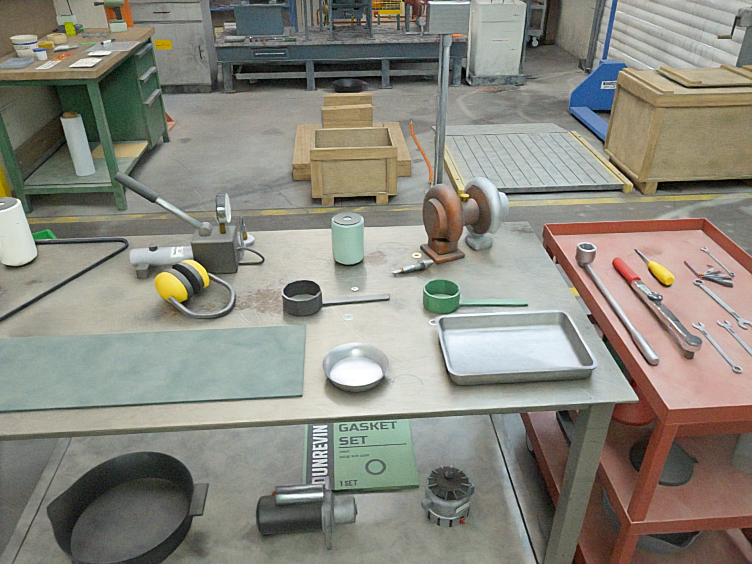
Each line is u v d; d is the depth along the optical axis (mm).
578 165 4492
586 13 7461
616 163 4590
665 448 1232
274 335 1397
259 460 1995
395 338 1394
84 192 3949
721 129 4011
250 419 1180
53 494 1885
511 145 4867
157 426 1167
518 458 2227
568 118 5656
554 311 1412
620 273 1668
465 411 1203
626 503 1440
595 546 1701
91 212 4008
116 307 1507
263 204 4098
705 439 1608
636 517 1345
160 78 6332
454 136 5059
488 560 1689
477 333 1404
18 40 3770
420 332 1413
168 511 1825
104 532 1766
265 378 1271
